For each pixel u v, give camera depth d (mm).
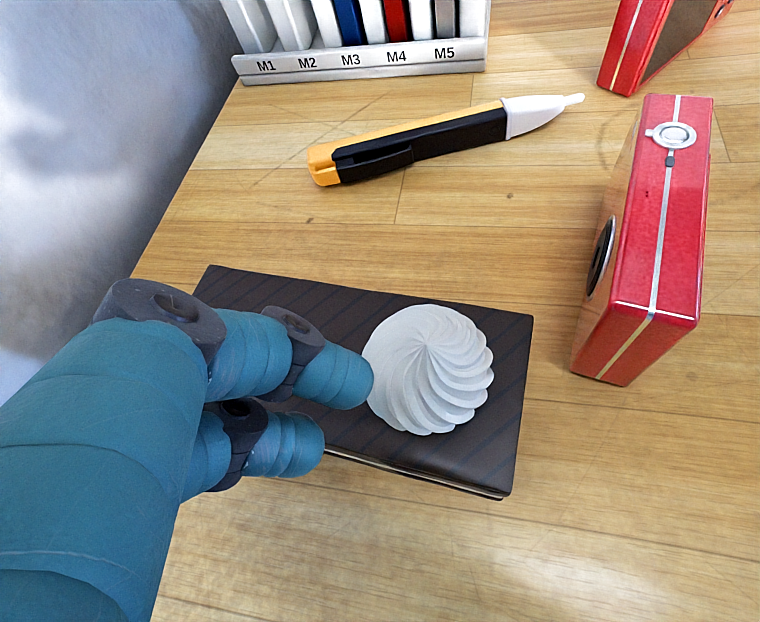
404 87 257
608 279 117
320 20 253
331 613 127
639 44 197
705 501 127
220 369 51
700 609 115
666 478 131
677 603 116
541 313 166
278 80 278
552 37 258
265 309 68
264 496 148
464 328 104
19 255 182
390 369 100
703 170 123
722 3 224
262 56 265
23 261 184
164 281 207
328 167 215
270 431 69
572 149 208
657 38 195
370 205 211
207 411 63
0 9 173
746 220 173
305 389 70
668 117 136
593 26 257
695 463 132
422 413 98
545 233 185
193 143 283
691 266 108
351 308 133
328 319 133
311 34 282
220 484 65
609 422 142
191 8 275
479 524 133
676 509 127
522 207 195
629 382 140
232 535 143
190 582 138
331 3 244
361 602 127
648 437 138
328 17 251
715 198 180
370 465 141
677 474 131
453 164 216
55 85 194
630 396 145
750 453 131
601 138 209
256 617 130
